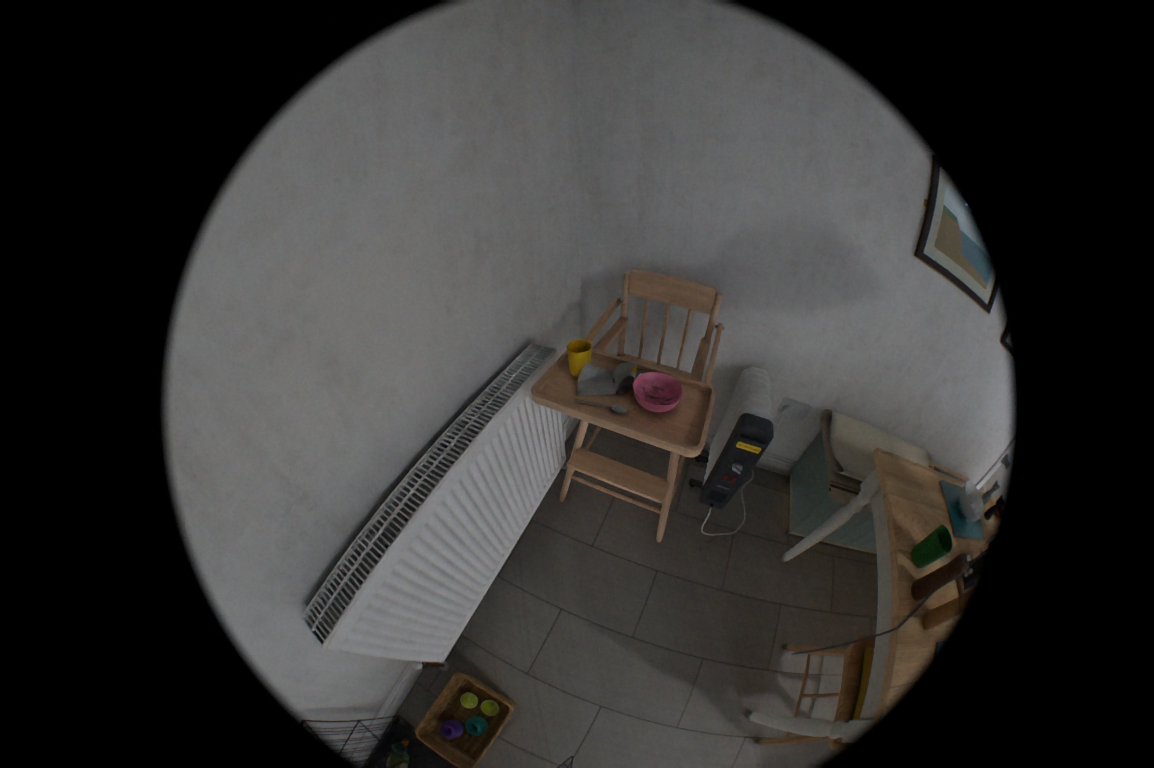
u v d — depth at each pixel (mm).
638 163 808
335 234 315
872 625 735
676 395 728
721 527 1241
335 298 362
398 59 202
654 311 1185
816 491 1014
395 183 371
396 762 377
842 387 984
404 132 324
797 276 829
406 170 376
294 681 252
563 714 697
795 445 1284
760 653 805
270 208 190
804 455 1246
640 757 554
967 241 315
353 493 486
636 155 790
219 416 202
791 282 854
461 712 656
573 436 1649
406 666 685
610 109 695
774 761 415
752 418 907
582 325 1385
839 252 695
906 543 403
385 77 213
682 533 1234
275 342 280
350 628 360
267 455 295
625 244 1041
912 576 341
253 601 228
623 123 720
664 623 953
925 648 195
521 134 582
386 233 405
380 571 443
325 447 410
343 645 337
